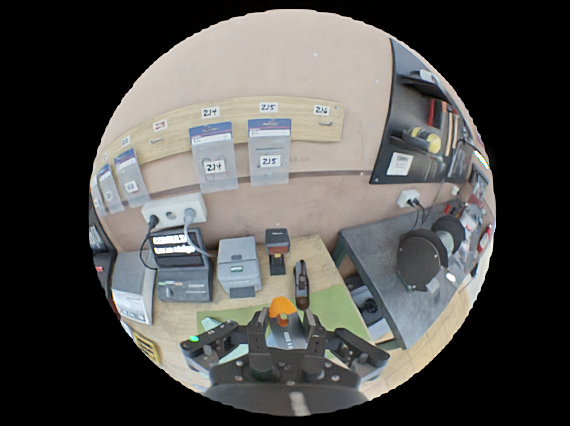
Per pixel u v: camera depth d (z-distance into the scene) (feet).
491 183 1.671
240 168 1.397
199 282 1.390
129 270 1.115
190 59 0.583
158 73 0.502
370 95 1.196
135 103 0.565
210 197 1.482
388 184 2.142
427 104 1.257
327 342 0.316
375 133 1.518
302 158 1.515
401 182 2.122
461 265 1.603
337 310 1.411
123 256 1.222
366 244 2.165
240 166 1.384
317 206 1.997
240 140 1.172
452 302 3.181
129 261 1.209
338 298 1.522
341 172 1.757
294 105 1.099
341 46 0.791
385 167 1.819
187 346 0.175
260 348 0.227
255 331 0.311
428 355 1.720
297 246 2.095
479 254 2.802
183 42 0.332
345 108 1.261
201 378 0.632
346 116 1.321
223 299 1.430
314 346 0.246
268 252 1.363
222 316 1.270
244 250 1.534
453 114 1.290
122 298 0.811
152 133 0.829
